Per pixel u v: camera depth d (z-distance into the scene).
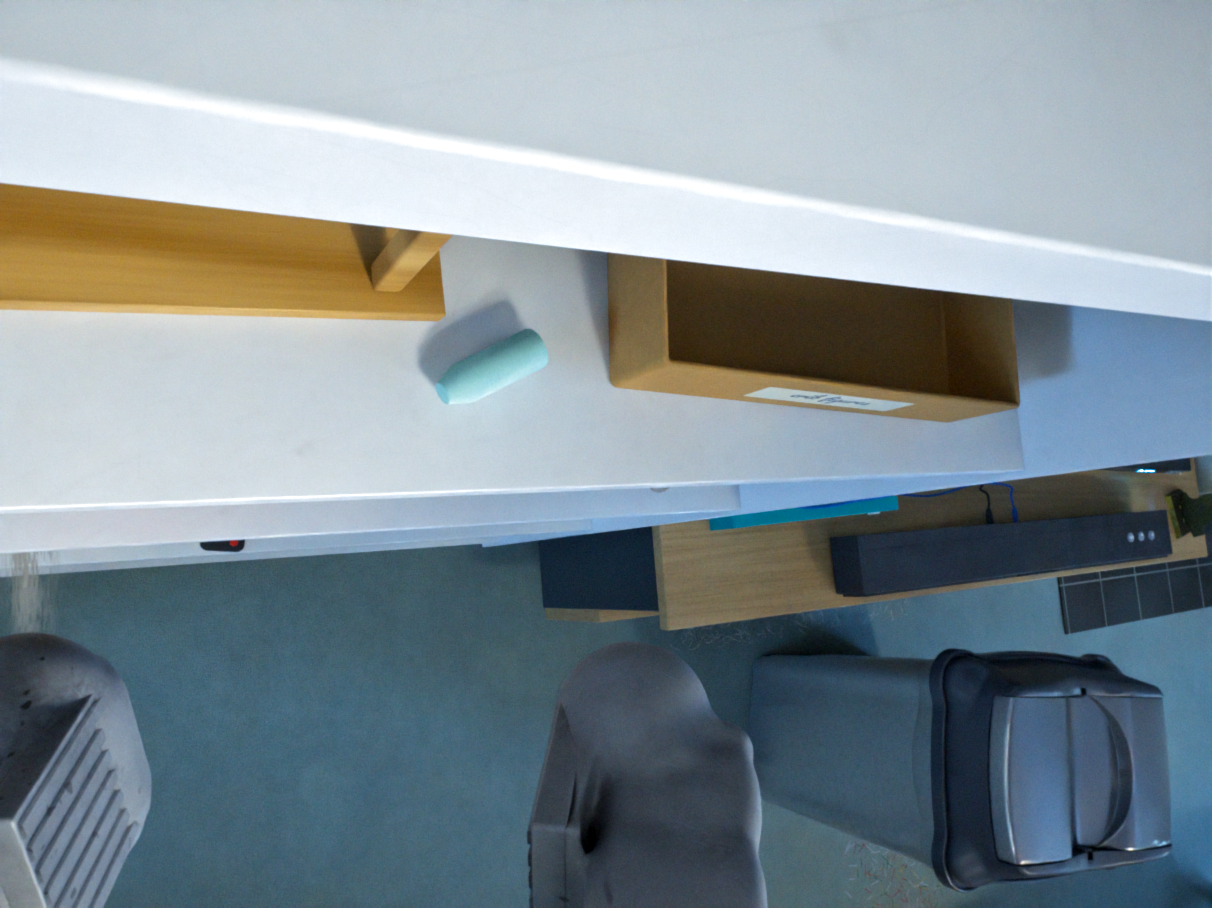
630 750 0.152
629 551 1.124
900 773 1.291
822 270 0.105
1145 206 0.114
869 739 1.352
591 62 0.074
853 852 1.710
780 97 0.084
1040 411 0.560
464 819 1.344
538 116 0.071
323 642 1.276
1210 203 0.123
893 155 0.091
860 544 1.132
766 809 1.622
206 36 0.059
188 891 1.154
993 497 1.361
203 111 0.059
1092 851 1.229
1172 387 0.490
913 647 1.860
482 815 1.359
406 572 1.348
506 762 1.389
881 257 0.102
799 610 1.143
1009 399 0.500
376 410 0.365
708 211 0.083
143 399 0.323
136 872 1.128
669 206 0.081
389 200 0.075
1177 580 2.373
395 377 0.371
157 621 1.175
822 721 1.449
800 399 0.456
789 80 0.085
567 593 1.281
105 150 0.063
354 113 0.063
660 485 0.435
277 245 0.344
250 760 1.209
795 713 1.510
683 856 0.136
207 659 1.199
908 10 0.095
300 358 0.352
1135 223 0.113
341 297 0.354
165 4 0.058
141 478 0.319
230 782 1.194
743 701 1.627
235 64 0.059
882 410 0.490
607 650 0.165
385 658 1.316
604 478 0.414
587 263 0.425
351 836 1.261
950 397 0.467
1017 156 0.102
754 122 0.082
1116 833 1.246
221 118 0.060
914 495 1.263
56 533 0.557
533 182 0.074
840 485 0.715
